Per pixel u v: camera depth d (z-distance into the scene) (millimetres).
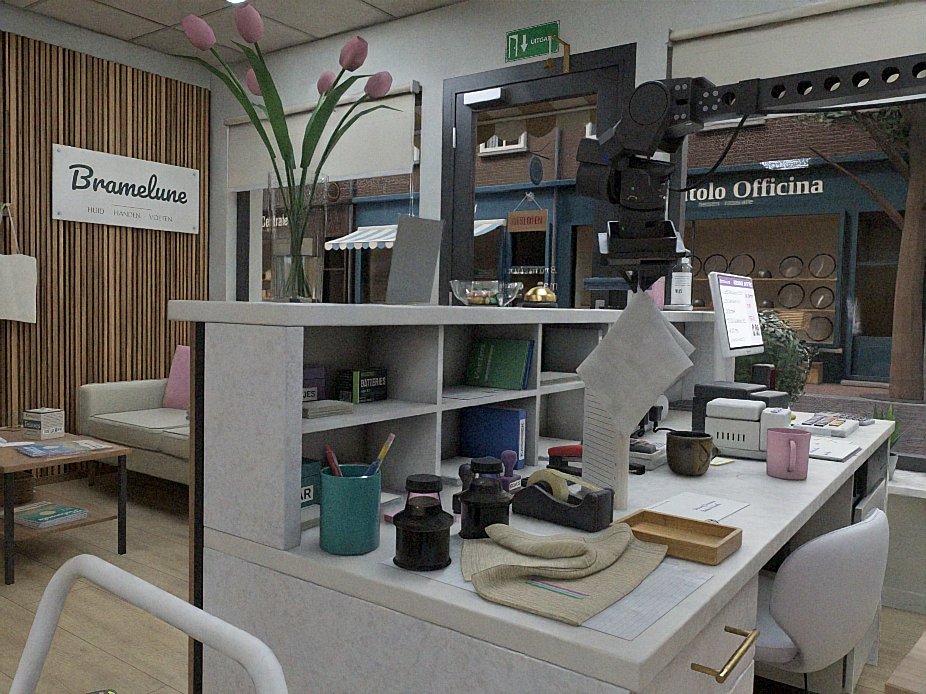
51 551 3190
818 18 2887
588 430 1309
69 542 3312
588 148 961
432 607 832
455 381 1554
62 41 4303
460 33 3882
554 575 871
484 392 1441
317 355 1237
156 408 4568
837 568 1384
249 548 1014
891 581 2810
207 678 1078
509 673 775
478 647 797
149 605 644
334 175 4412
